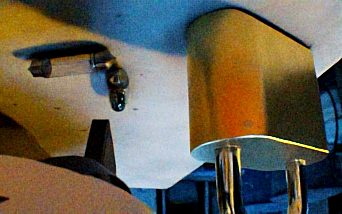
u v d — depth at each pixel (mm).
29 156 174
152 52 137
